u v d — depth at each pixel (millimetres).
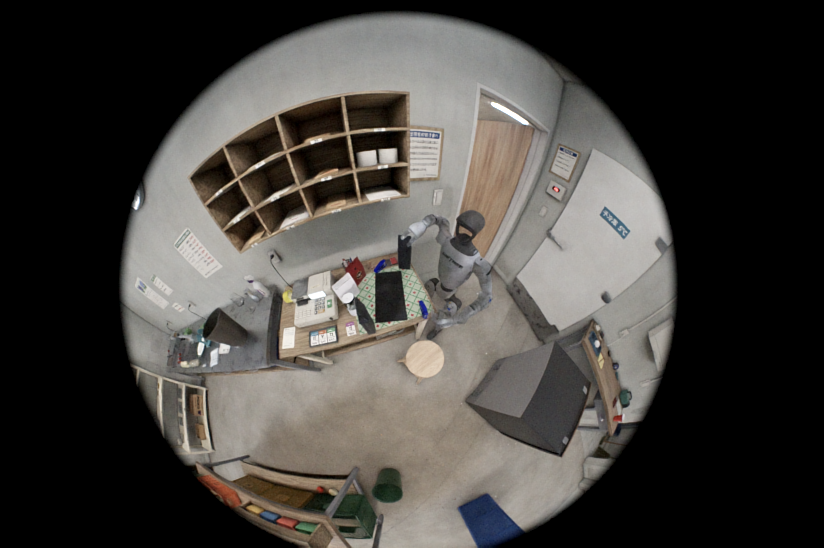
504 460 575
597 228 428
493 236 1679
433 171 703
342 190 655
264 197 409
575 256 724
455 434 886
